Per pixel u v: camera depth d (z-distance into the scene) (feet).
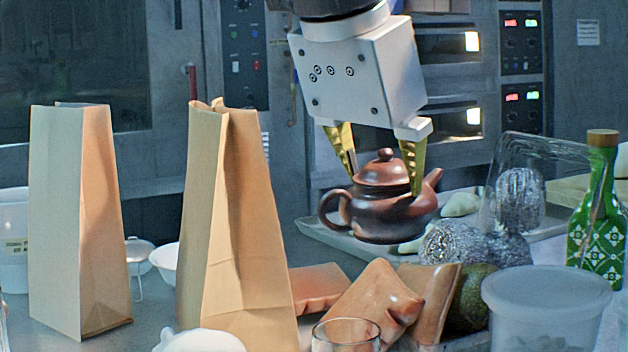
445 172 15.696
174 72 9.498
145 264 3.814
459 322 2.569
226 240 2.779
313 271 3.311
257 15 9.808
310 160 10.863
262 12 9.829
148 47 9.337
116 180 3.089
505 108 11.948
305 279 3.229
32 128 3.248
